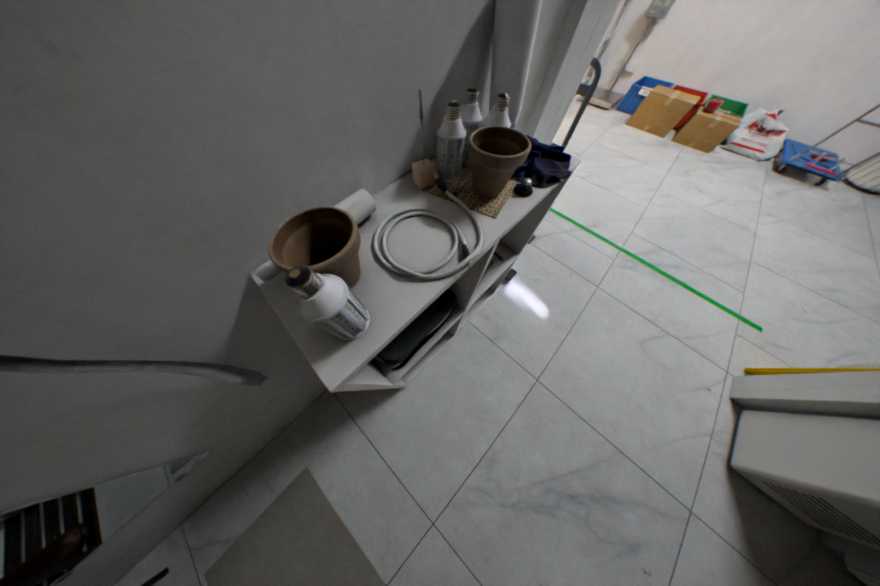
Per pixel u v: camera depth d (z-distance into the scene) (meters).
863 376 0.630
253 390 0.543
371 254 0.343
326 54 0.227
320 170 0.311
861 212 1.529
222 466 0.685
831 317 1.096
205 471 0.623
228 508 0.755
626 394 0.934
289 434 0.877
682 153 1.942
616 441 0.847
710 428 0.858
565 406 0.918
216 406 0.474
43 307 0.190
